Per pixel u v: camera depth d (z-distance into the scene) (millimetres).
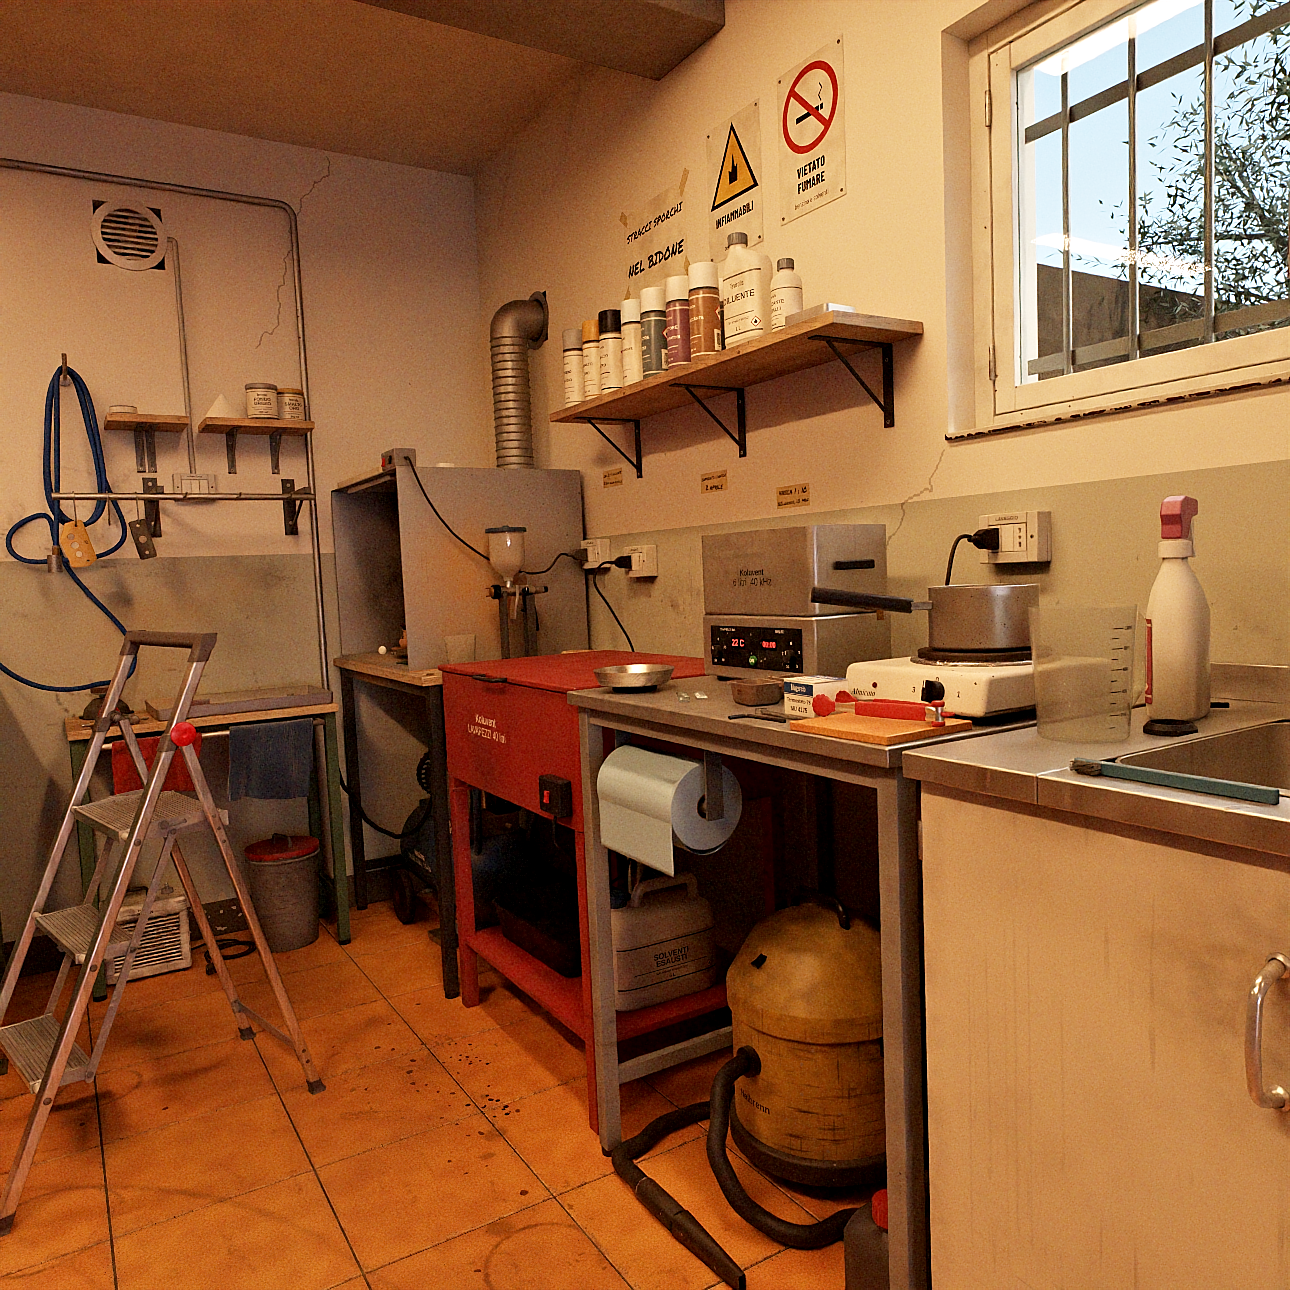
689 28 2196
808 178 2000
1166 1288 887
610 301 2711
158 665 2992
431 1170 1820
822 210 1976
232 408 2946
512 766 2114
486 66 2704
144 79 2694
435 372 3405
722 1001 2061
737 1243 1587
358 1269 1565
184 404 2998
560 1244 1603
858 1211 1371
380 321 3298
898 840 1129
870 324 1707
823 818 2076
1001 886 1010
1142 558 1458
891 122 1805
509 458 3035
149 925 2773
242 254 3065
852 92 1882
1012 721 1247
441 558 2678
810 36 1967
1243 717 1203
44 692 2840
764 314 1918
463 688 2331
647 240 2522
